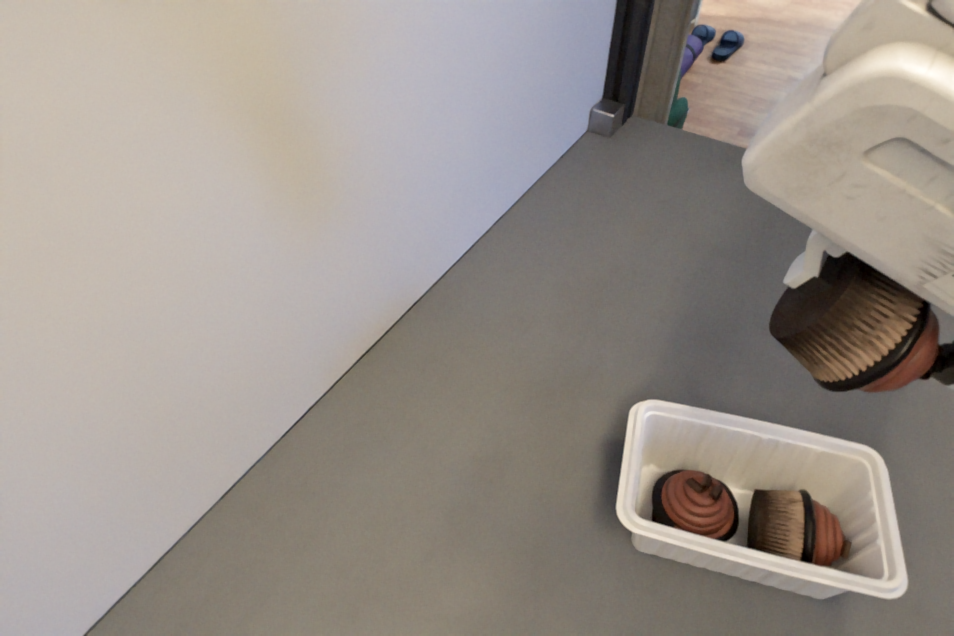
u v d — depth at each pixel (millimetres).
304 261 488
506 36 609
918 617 449
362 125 481
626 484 443
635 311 661
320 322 540
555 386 595
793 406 575
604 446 549
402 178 556
